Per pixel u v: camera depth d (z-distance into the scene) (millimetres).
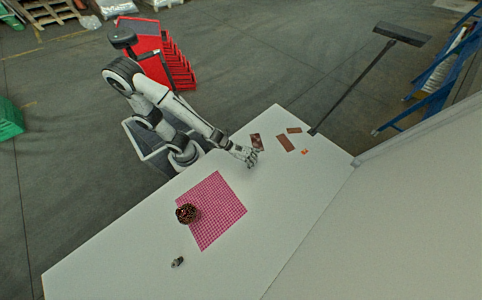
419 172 478
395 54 3045
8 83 2504
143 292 640
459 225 286
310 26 3720
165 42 1745
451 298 224
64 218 1441
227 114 2160
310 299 426
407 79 2611
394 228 392
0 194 1557
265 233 757
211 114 2158
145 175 1672
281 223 781
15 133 1933
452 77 1559
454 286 231
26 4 3262
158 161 1155
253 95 2376
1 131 1974
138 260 697
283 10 4268
